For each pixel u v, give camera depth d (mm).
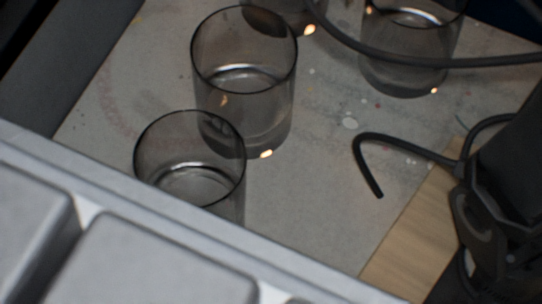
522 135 684
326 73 987
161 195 310
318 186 934
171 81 984
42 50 1263
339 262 900
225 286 209
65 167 314
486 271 799
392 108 970
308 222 918
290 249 302
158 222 274
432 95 976
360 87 980
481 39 1004
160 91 979
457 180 918
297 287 265
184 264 211
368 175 876
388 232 897
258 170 941
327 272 298
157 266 211
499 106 970
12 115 1260
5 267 211
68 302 208
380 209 923
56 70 1319
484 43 1002
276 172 940
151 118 966
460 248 870
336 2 1024
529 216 735
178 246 214
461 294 860
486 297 863
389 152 949
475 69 989
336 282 297
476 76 985
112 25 1420
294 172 940
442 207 907
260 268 268
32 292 218
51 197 218
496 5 2085
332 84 982
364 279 877
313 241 909
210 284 209
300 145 953
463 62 606
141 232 215
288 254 301
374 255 887
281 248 302
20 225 216
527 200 720
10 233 215
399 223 900
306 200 927
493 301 848
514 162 709
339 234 912
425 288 873
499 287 825
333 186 933
